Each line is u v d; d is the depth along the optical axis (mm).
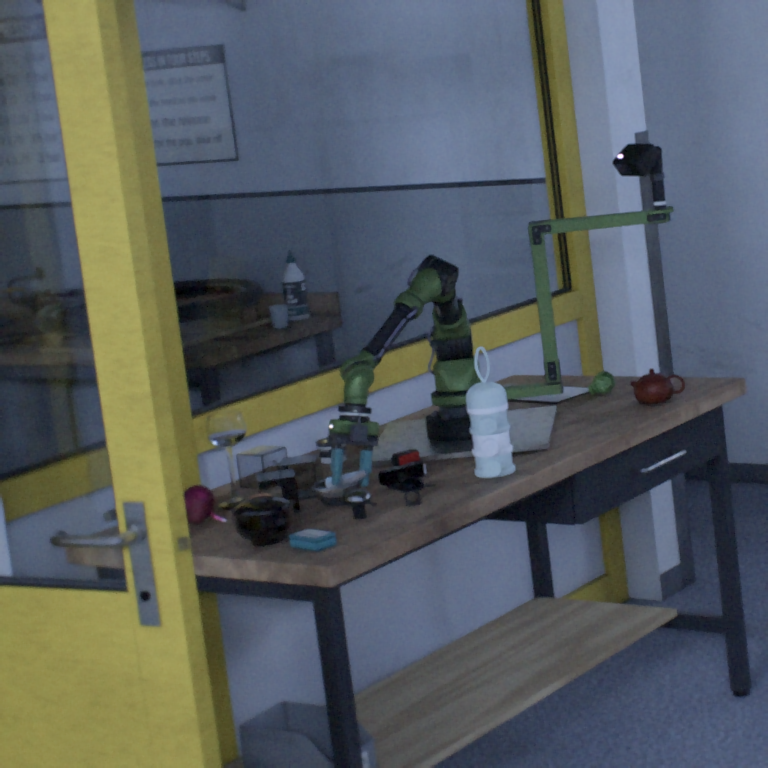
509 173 6063
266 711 4427
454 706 4690
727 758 4778
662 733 4981
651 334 6005
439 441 4683
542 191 6009
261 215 6632
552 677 4812
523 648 5047
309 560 3846
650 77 7231
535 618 5277
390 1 6193
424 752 4424
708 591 6075
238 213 6685
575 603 5366
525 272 6094
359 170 6375
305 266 6566
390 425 4923
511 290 6134
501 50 6001
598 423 4753
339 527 4066
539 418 4810
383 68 6253
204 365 6018
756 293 7149
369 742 4338
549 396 5110
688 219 7248
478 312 6217
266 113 6544
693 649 5572
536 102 5966
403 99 6231
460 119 6127
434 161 6208
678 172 7237
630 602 6054
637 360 5939
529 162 6017
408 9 6161
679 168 7232
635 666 5487
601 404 4962
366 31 6264
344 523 4093
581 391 5126
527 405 5050
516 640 5116
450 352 4683
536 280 4704
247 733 4342
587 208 5933
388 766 4367
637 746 4915
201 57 6642
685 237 7268
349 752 3901
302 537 3926
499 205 6103
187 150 6748
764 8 6938
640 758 4838
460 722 4582
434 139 6193
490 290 6177
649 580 6043
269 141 6557
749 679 5182
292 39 6431
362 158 6360
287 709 4472
